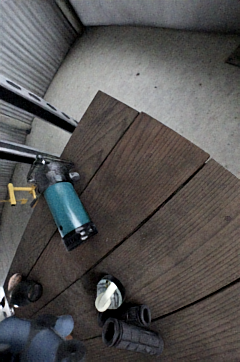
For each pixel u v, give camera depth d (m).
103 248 0.241
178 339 0.159
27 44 1.197
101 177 0.247
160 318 0.177
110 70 1.064
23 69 1.353
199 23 0.619
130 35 0.951
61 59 1.533
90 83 1.203
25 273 0.461
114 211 0.229
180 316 0.161
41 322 0.068
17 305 0.327
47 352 0.051
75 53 1.399
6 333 0.057
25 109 0.481
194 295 0.154
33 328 0.061
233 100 0.585
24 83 1.475
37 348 0.053
